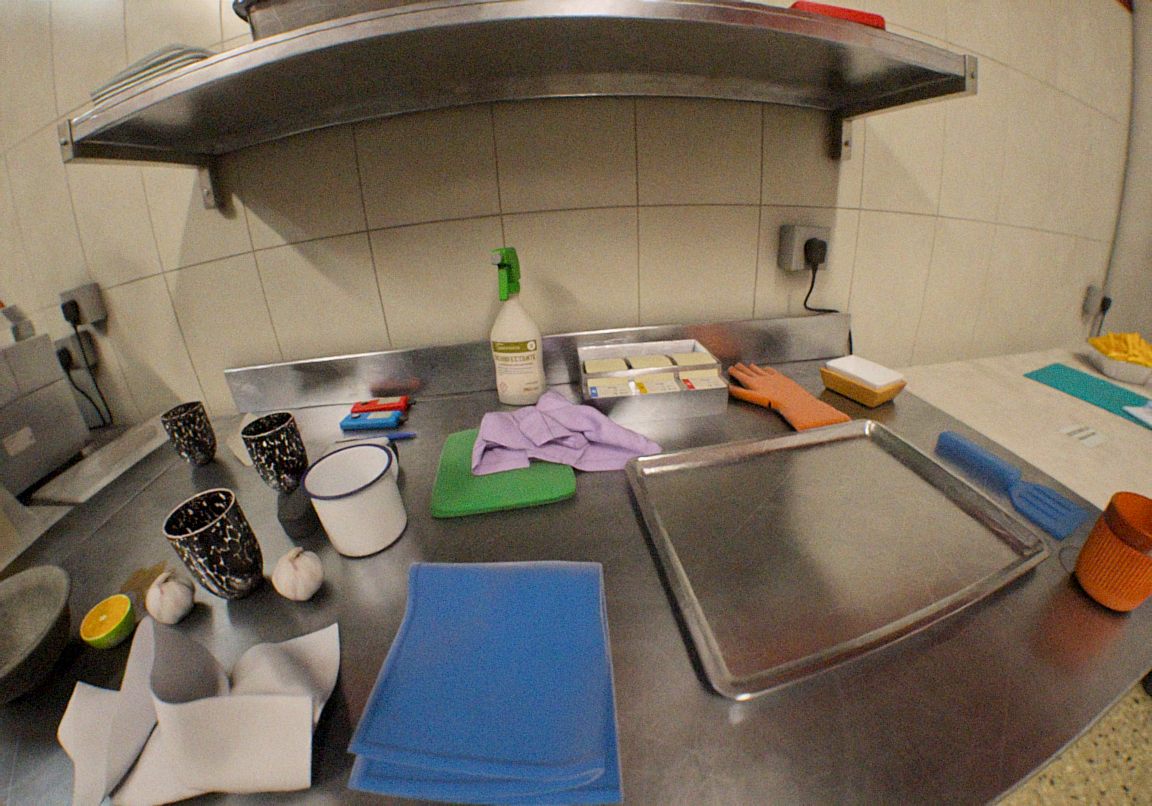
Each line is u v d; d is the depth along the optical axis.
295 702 0.182
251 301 0.670
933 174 0.699
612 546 0.378
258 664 0.198
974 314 0.849
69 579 0.228
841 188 0.701
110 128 0.323
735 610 0.297
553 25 0.374
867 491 0.409
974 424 0.527
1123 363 0.576
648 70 0.528
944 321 0.846
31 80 0.392
